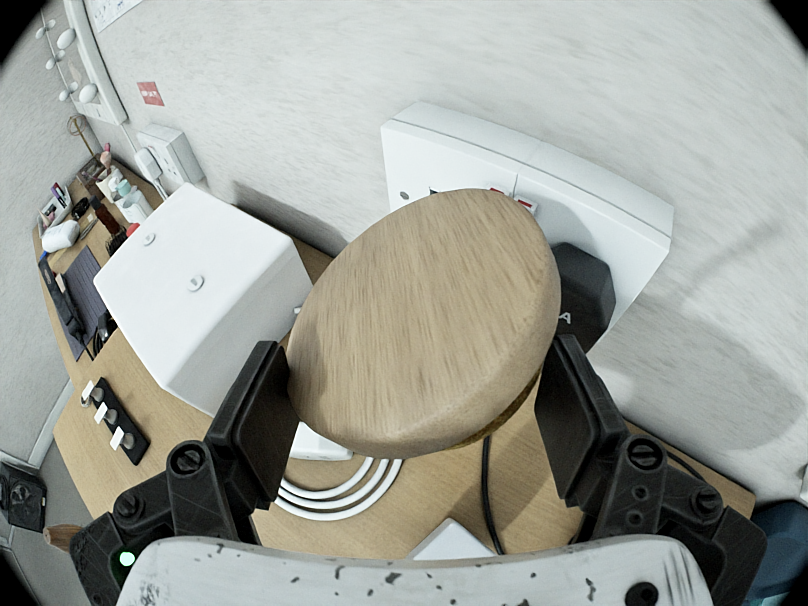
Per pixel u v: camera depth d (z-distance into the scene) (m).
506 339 0.072
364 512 0.266
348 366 0.094
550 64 0.123
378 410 0.080
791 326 0.114
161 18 0.211
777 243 0.099
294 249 0.302
